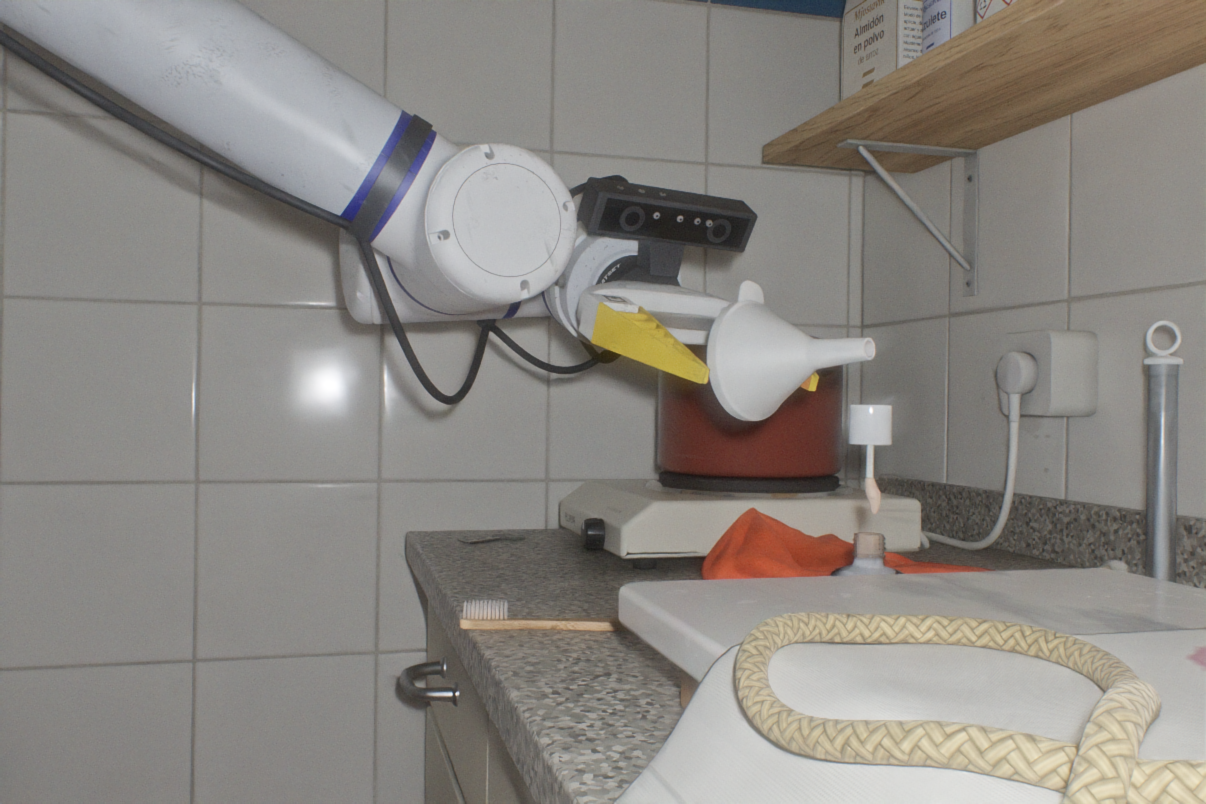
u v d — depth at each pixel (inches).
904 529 38.62
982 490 44.44
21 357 45.80
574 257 30.51
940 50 34.96
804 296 55.16
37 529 45.98
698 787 13.29
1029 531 41.40
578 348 52.10
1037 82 36.44
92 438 46.52
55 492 46.15
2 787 45.64
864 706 11.96
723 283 54.02
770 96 54.67
